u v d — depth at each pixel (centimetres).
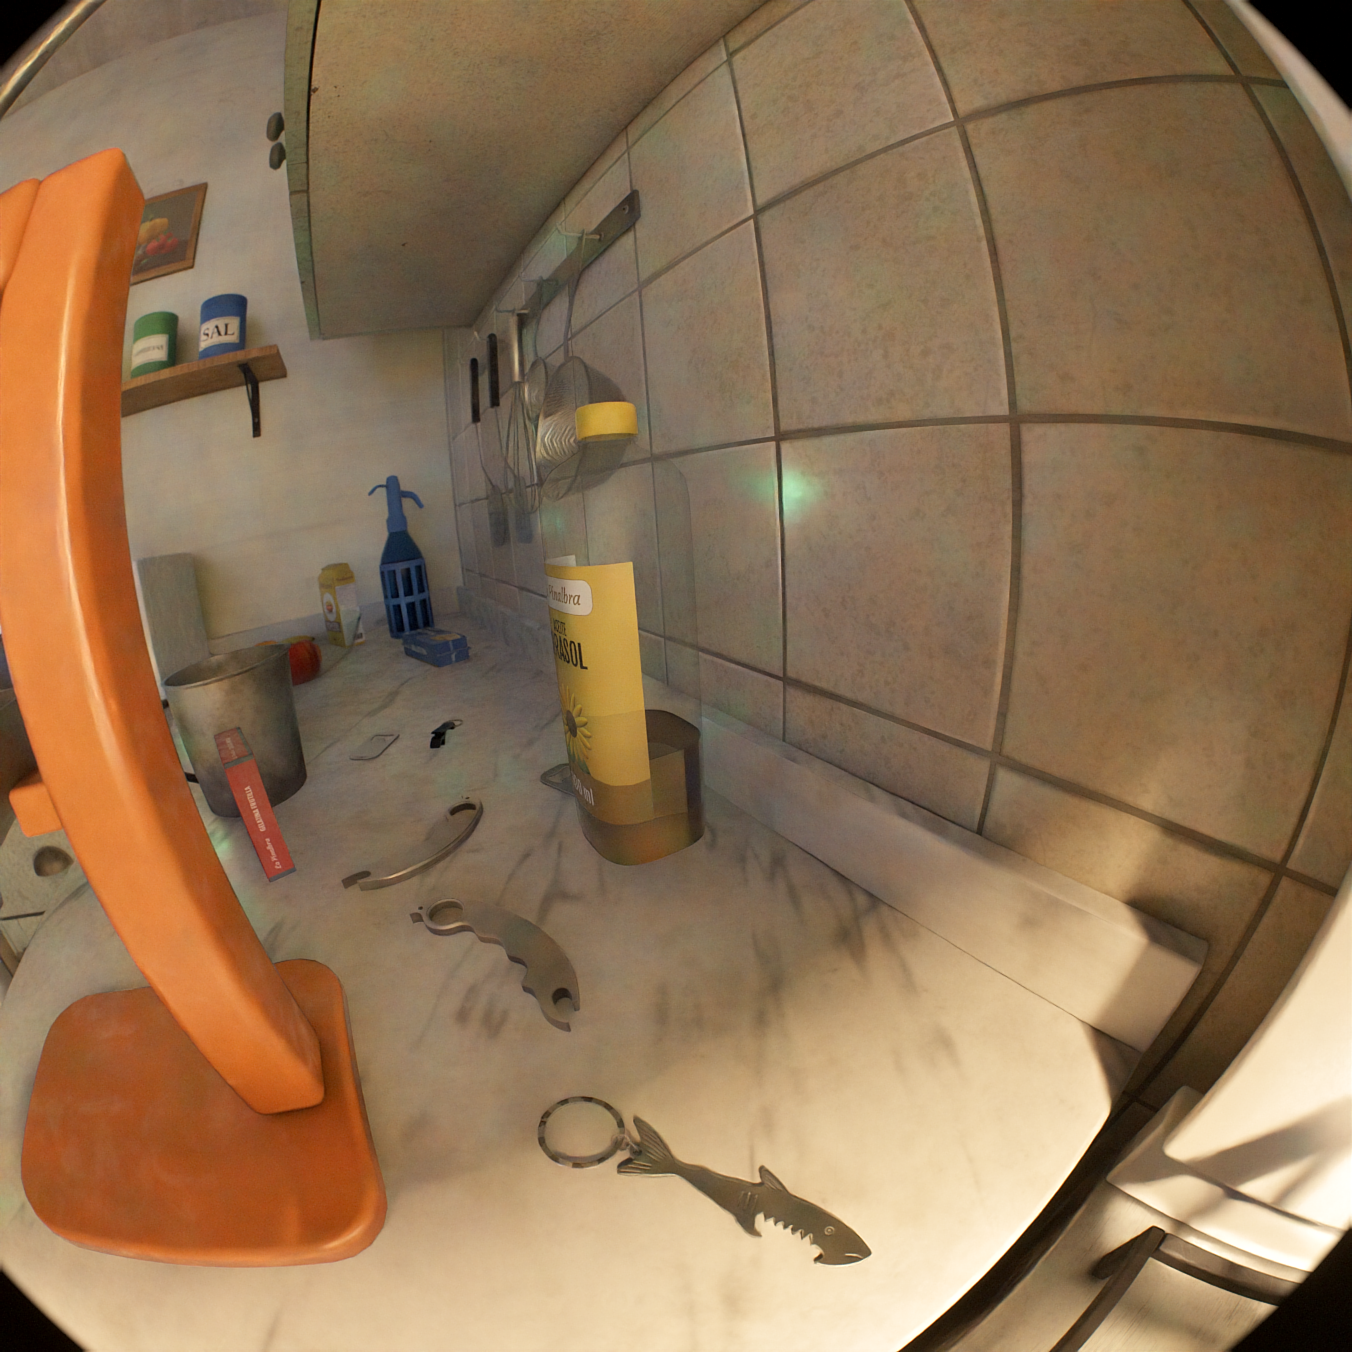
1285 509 9.1
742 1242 11.5
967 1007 19.9
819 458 28.4
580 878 32.9
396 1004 22.6
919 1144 14.0
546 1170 14.7
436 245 51.4
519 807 41.6
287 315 90.6
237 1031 12.0
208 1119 11.8
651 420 42.2
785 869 32.2
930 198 17.1
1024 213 13.8
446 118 27.6
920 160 16.4
